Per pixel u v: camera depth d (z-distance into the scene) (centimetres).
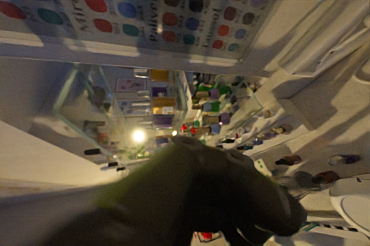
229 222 6.0
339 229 27.7
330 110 30.0
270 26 17.9
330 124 30.2
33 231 108.4
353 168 27.1
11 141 29.5
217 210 6.7
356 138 26.4
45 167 49.0
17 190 69.5
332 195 23.8
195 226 6.6
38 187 73.5
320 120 31.9
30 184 64.0
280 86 32.2
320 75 31.5
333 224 28.6
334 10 16.6
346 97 27.4
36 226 110.3
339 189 22.6
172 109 20.7
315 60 20.5
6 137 27.8
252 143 44.5
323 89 31.0
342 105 28.1
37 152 36.9
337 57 21.0
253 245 5.0
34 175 54.9
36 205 117.3
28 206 115.8
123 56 17.4
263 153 49.5
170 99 20.2
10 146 31.2
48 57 15.6
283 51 22.3
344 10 15.7
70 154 43.0
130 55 17.5
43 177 60.3
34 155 38.2
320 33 18.1
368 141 25.0
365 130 25.2
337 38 17.5
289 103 37.4
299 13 17.1
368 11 14.8
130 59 18.0
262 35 18.8
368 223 19.5
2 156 34.8
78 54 16.0
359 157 25.5
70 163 50.8
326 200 31.9
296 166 38.2
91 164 57.7
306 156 35.4
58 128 27.7
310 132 33.7
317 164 33.1
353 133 26.8
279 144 41.9
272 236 48.1
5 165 40.2
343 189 22.1
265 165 44.2
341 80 28.0
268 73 26.8
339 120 28.7
